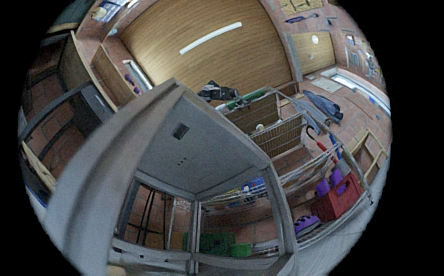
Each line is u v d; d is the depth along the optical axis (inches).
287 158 33.52
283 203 7.53
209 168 14.47
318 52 42.47
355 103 15.77
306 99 45.21
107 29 26.37
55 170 8.20
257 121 49.92
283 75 66.35
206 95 26.75
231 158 13.09
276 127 28.51
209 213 33.94
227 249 13.84
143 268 5.56
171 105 5.20
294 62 51.04
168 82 6.79
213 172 15.08
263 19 40.73
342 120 21.69
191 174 15.61
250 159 10.93
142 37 51.75
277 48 53.71
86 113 16.27
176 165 14.35
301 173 17.90
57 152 10.68
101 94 19.05
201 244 16.58
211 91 27.35
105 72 32.25
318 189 12.69
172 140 11.56
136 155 2.48
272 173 10.76
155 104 4.82
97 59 26.82
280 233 5.53
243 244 12.36
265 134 30.24
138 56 61.19
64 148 13.78
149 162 14.40
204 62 67.07
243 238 21.55
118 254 6.36
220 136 9.12
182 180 16.98
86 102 14.97
